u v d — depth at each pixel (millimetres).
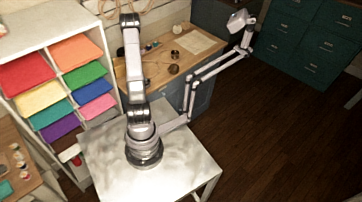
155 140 956
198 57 1546
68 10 991
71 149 1398
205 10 2978
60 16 956
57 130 1213
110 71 1152
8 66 988
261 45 2690
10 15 969
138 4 1402
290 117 2194
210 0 2829
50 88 1089
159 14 1577
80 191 1744
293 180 1777
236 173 1822
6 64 997
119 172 1054
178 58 1542
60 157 1363
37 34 863
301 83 2509
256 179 1787
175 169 1060
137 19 808
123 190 997
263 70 2666
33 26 904
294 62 2479
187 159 1093
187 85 879
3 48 804
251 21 787
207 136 2062
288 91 2429
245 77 2589
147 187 1005
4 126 1202
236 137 2050
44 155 1670
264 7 2994
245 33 833
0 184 978
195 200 1576
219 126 2135
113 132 1205
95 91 1213
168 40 1690
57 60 1001
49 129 1218
